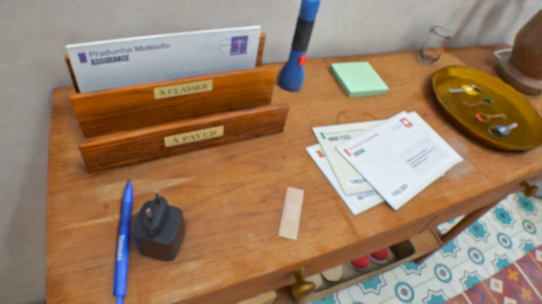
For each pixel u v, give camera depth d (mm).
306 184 405
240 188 386
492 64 713
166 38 363
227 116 390
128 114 384
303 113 491
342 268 967
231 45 407
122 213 330
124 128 397
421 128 505
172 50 378
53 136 389
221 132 403
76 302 275
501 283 1214
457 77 632
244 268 323
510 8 712
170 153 393
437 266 1233
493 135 524
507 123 560
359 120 502
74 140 391
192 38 377
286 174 410
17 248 687
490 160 492
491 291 1186
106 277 294
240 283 319
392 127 494
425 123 521
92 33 415
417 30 652
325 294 862
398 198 406
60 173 358
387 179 424
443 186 439
